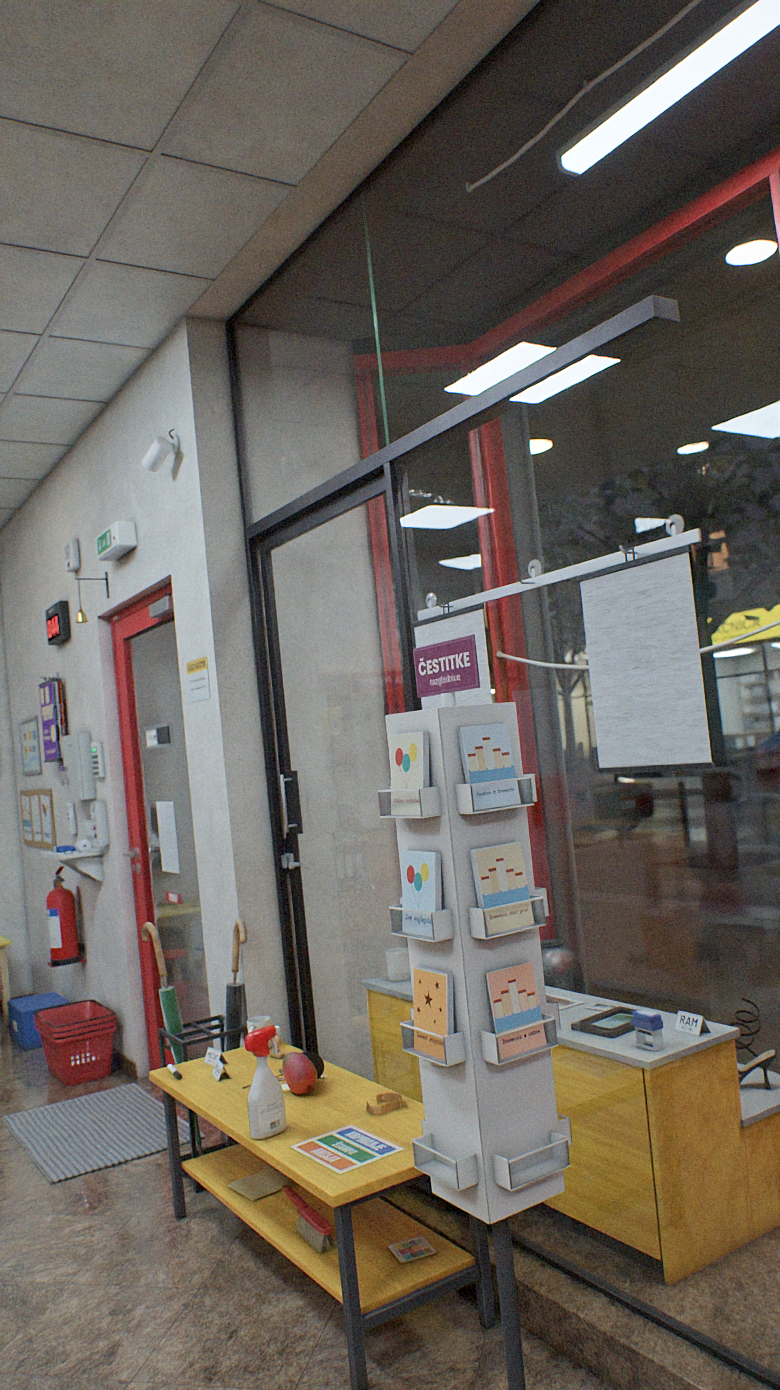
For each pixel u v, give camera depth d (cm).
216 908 360.6
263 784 353.9
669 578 192.3
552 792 393.2
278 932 351.6
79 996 532.2
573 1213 249.2
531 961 182.3
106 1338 243.7
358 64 231.6
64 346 370.1
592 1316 213.9
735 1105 239.0
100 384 410.3
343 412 386.5
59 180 265.4
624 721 204.3
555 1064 252.0
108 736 461.4
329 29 218.3
